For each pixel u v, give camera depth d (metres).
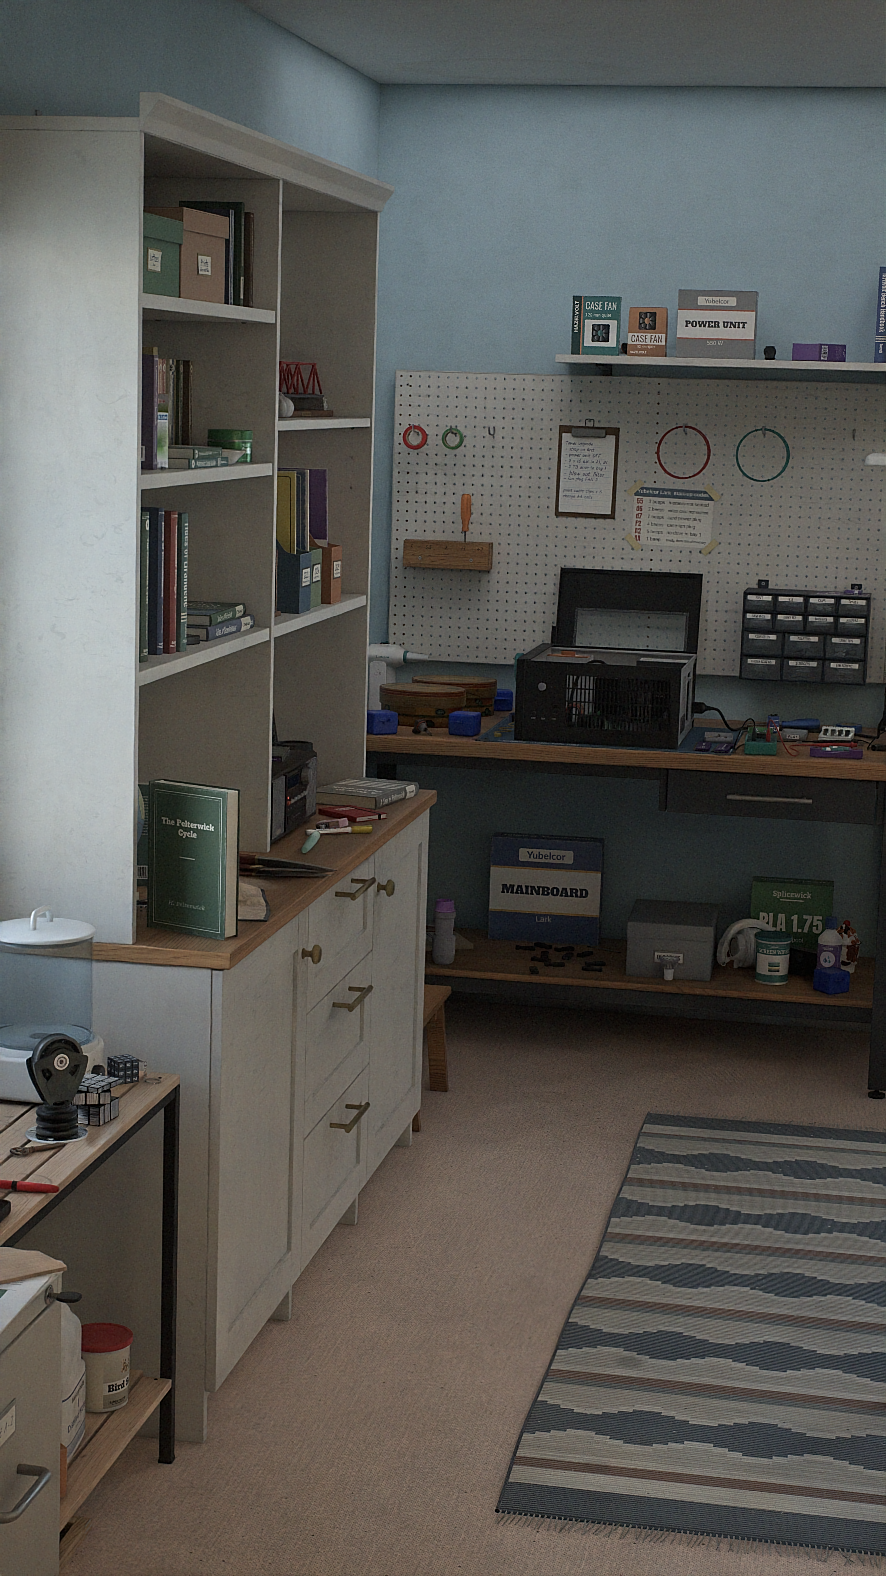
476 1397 4.132
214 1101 3.833
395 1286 4.627
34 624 3.767
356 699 5.342
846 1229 5.009
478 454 6.546
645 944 6.197
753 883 6.406
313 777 4.919
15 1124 3.487
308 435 5.273
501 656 6.617
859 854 6.540
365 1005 4.838
